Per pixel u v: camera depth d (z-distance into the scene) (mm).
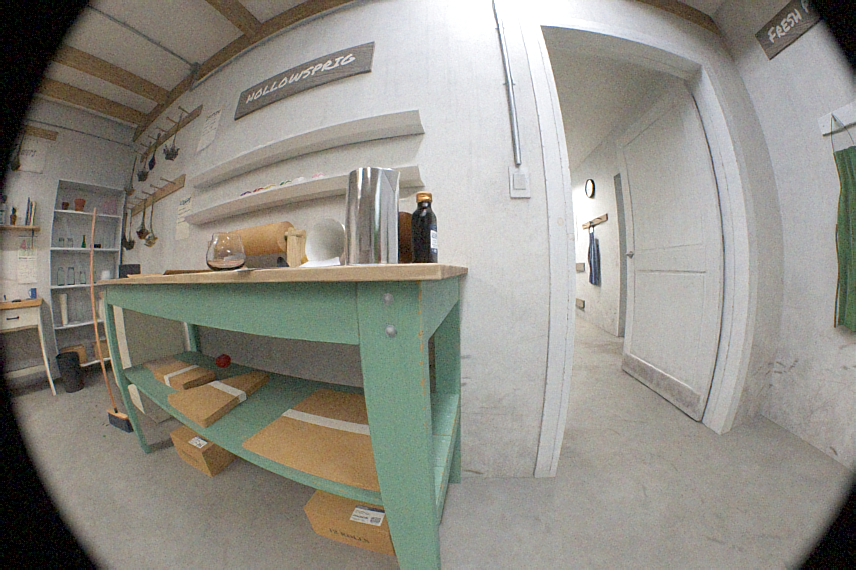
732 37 517
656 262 1491
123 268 568
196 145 1088
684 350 1170
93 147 749
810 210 435
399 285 324
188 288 389
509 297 889
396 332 326
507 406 903
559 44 907
